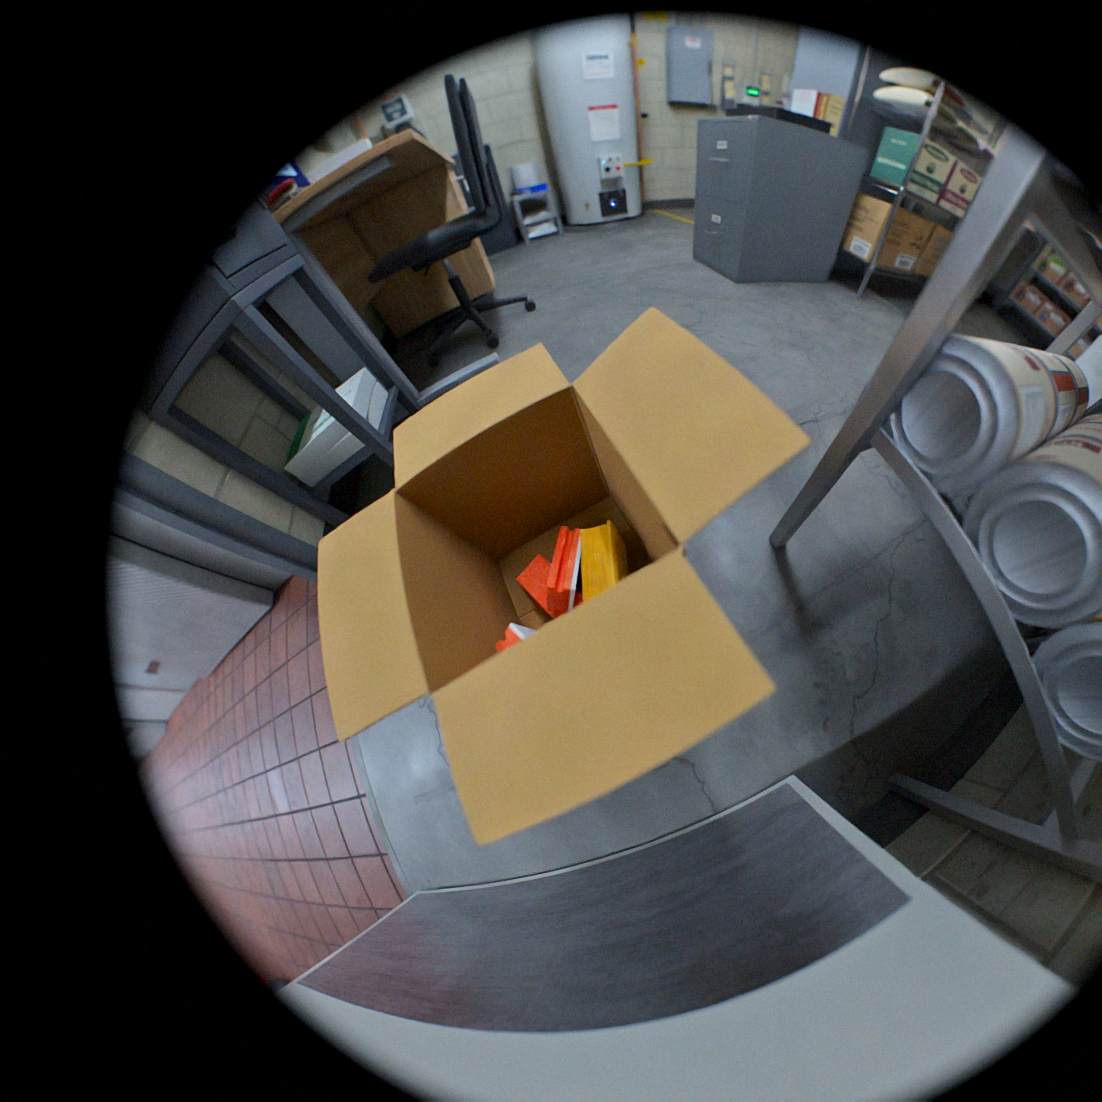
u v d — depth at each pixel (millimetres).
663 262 1078
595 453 484
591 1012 113
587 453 472
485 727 211
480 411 329
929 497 243
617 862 381
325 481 463
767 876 244
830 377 771
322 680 491
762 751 480
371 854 371
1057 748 144
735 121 361
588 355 792
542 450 412
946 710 486
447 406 336
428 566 321
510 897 322
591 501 598
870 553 591
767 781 463
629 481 336
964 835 251
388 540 270
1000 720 398
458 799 439
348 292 441
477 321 778
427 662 244
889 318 973
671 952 176
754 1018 88
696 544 594
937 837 282
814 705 502
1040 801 196
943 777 387
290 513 403
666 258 1102
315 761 423
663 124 885
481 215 479
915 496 260
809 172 506
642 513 372
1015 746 316
